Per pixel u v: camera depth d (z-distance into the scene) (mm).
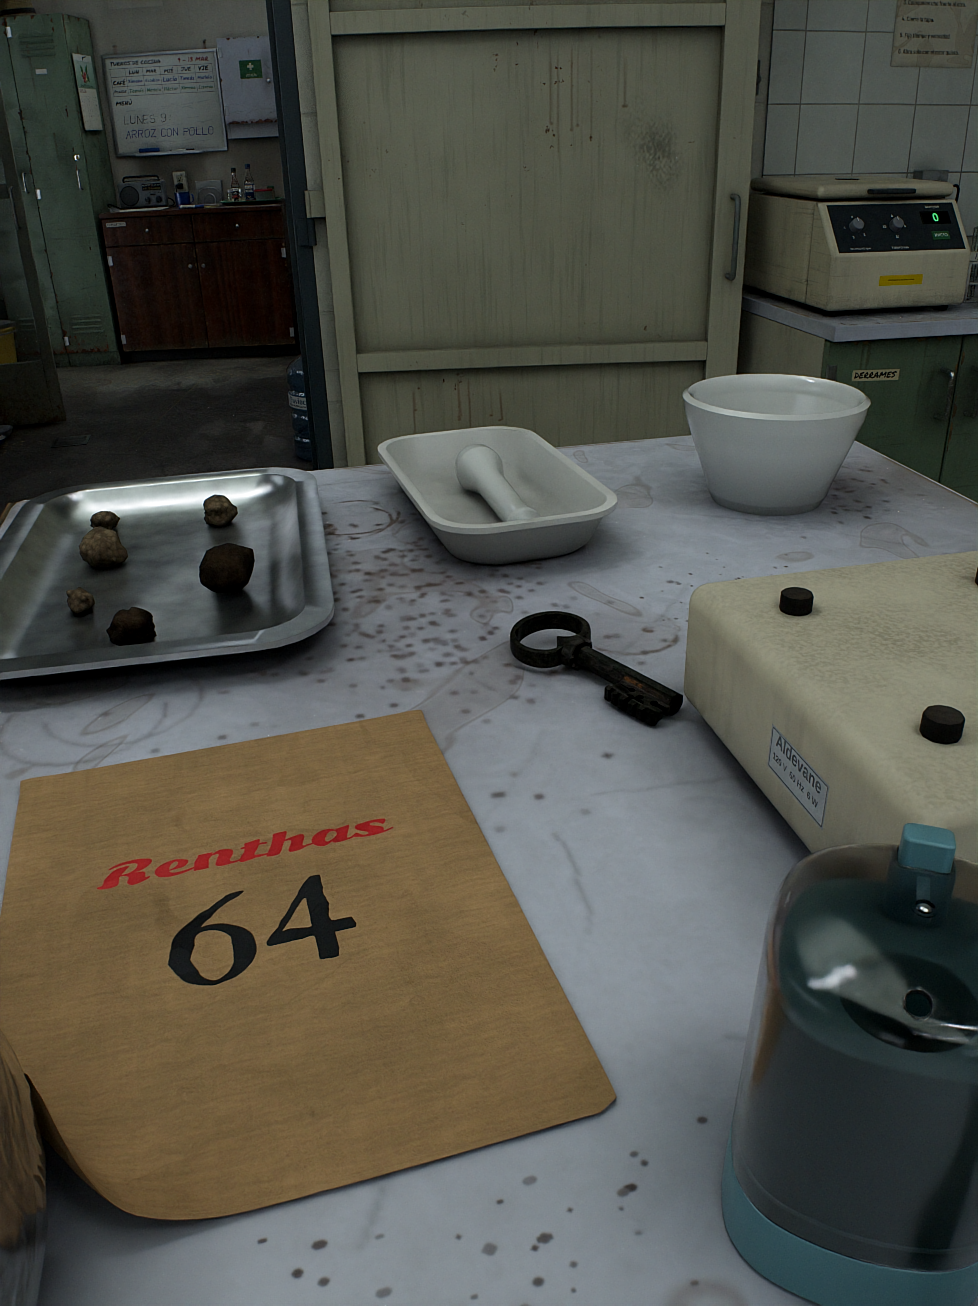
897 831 325
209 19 5372
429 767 468
